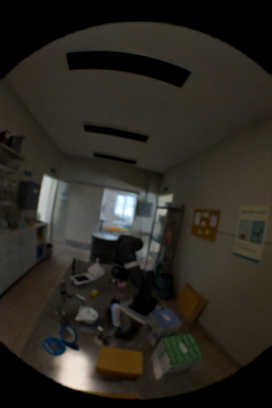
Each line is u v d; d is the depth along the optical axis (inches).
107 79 37.17
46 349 8.15
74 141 106.96
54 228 146.88
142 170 166.66
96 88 42.94
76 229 150.92
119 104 55.86
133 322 21.94
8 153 47.29
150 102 51.66
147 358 12.02
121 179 161.93
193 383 4.84
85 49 17.36
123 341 15.86
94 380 5.62
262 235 35.84
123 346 14.55
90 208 153.72
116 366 8.46
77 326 16.87
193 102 44.28
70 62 22.05
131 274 23.63
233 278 44.56
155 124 71.01
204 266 67.04
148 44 17.28
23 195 70.02
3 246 40.64
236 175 54.35
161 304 30.12
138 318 23.01
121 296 31.72
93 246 103.53
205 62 19.62
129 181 163.93
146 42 16.37
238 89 24.99
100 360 9.05
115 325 19.46
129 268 23.95
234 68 15.98
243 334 23.69
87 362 9.04
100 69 29.12
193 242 83.75
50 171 118.00
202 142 77.38
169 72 28.67
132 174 164.36
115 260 30.35
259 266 33.34
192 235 86.66
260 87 16.67
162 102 50.04
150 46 18.18
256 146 39.75
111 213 329.13
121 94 47.70
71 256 124.15
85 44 15.13
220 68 19.41
